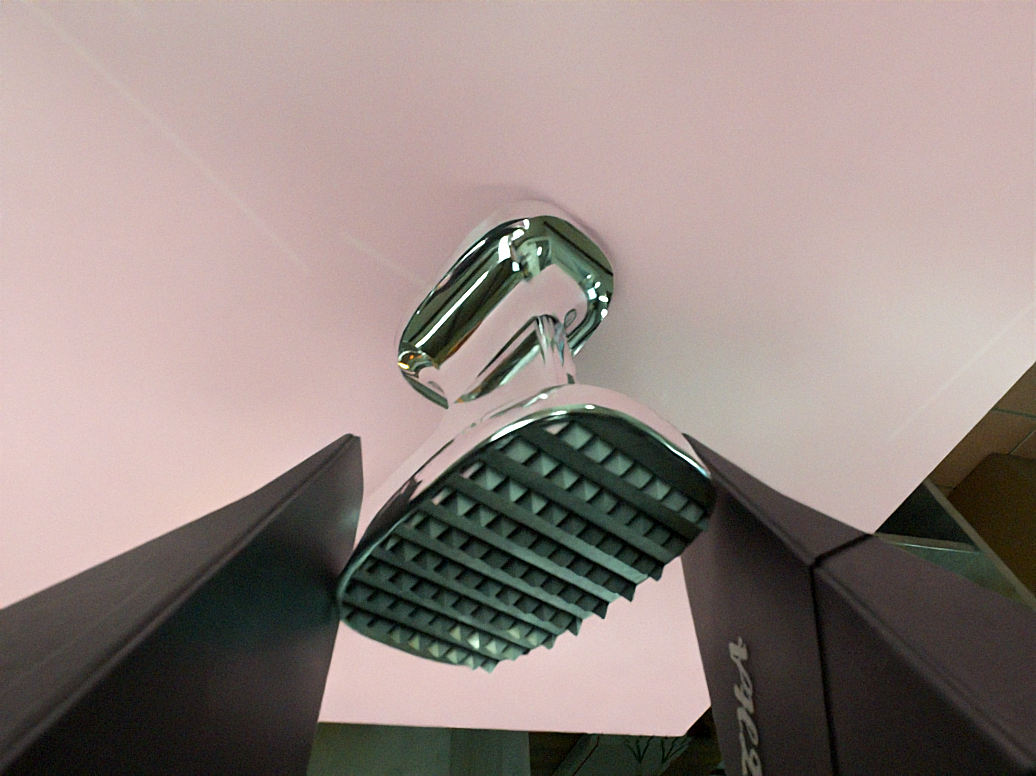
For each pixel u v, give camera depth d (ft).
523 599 0.290
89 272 0.438
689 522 0.264
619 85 0.384
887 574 0.182
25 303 0.449
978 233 0.469
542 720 0.966
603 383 0.537
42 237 0.419
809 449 0.610
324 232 0.431
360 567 0.267
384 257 0.447
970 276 0.493
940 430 0.606
